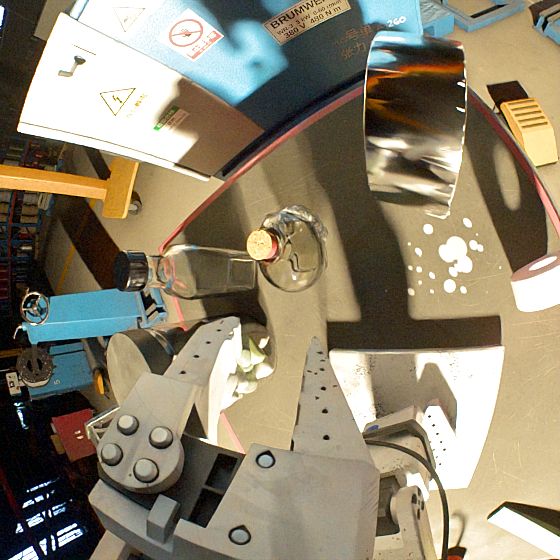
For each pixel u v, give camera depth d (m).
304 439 0.060
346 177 0.225
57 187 1.507
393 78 0.082
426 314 0.197
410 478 0.092
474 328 0.176
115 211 1.737
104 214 1.865
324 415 0.069
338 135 0.226
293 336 0.258
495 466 0.149
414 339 0.203
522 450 0.134
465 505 0.157
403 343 0.207
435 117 0.081
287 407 0.264
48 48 0.105
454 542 0.151
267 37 0.258
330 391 0.078
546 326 0.136
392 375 0.201
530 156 0.583
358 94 0.213
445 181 0.102
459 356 0.173
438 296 0.192
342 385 0.223
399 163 0.110
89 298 1.338
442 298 0.190
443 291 0.190
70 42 0.118
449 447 0.159
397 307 0.210
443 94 0.073
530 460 0.126
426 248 0.195
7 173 0.971
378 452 0.122
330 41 0.292
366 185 0.217
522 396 0.145
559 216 0.138
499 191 0.156
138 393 0.057
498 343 0.163
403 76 0.079
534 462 0.123
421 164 0.103
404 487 0.085
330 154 0.231
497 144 0.149
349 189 0.225
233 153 0.523
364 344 0.224
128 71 0.214
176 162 0.465
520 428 0.141
